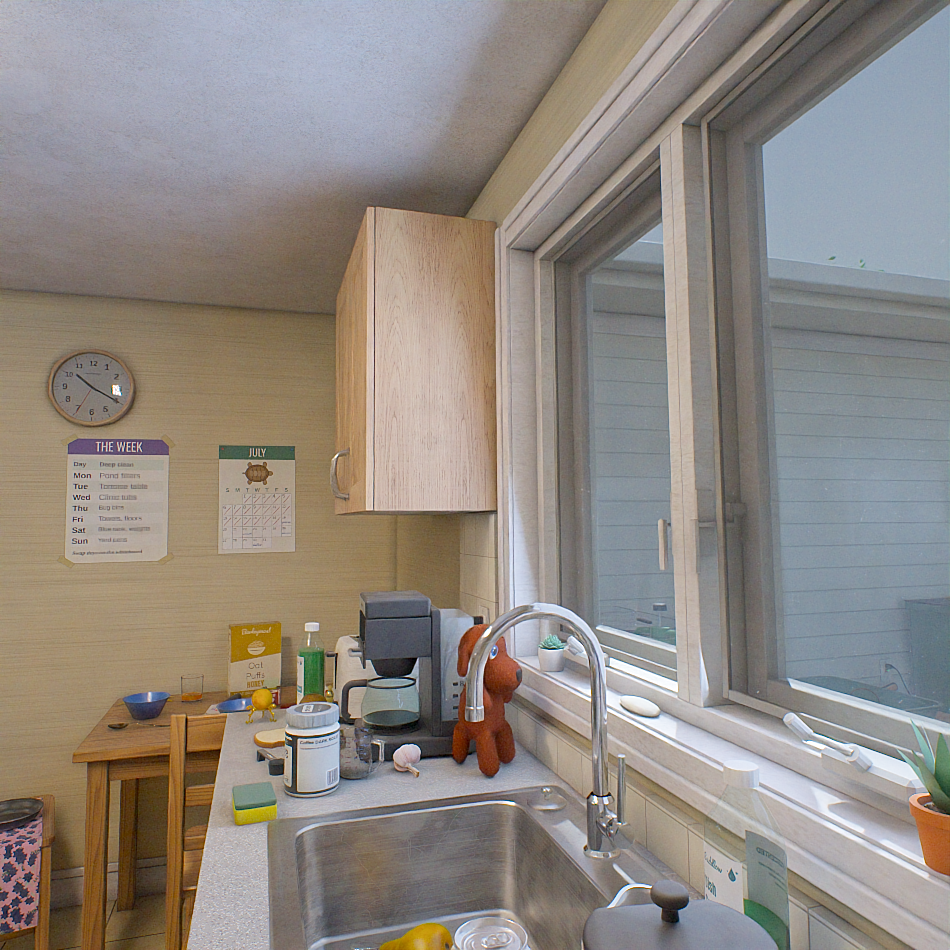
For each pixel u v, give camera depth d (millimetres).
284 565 2910
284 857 1004
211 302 2870
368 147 1706
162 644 2750
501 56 1378
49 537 2665
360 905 1117
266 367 2956
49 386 2667
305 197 1962
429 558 2457
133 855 2561
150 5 1233
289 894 902
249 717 1701
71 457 2708
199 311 2895
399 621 1435
